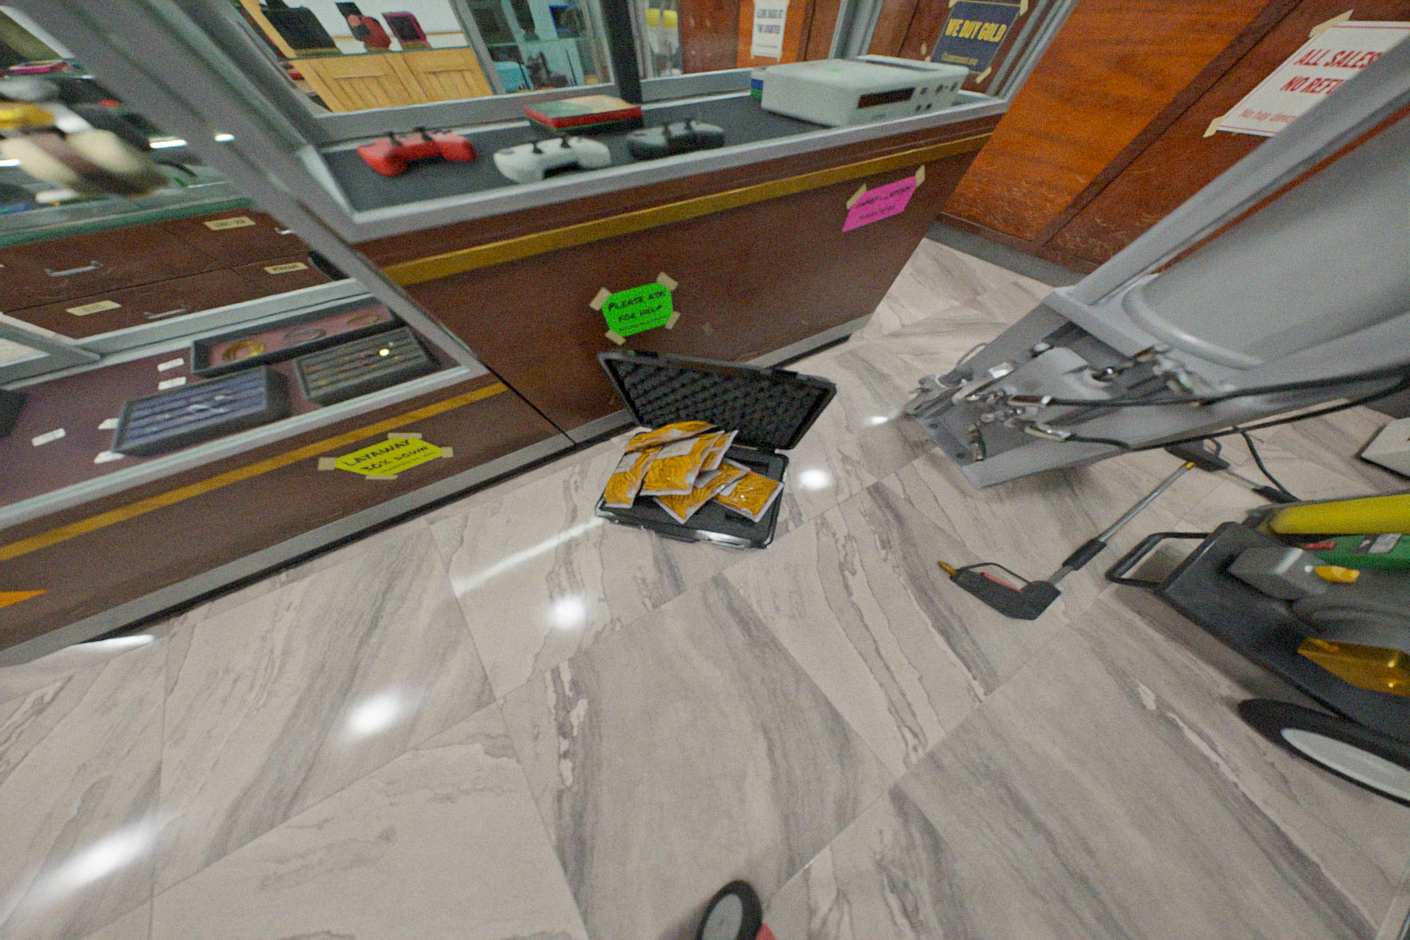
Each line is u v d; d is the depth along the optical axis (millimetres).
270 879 507
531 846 525
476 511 846
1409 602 474
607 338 609
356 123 483
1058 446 666
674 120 563
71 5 774
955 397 800
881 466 917
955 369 768
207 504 505
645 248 489
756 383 584
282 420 486
